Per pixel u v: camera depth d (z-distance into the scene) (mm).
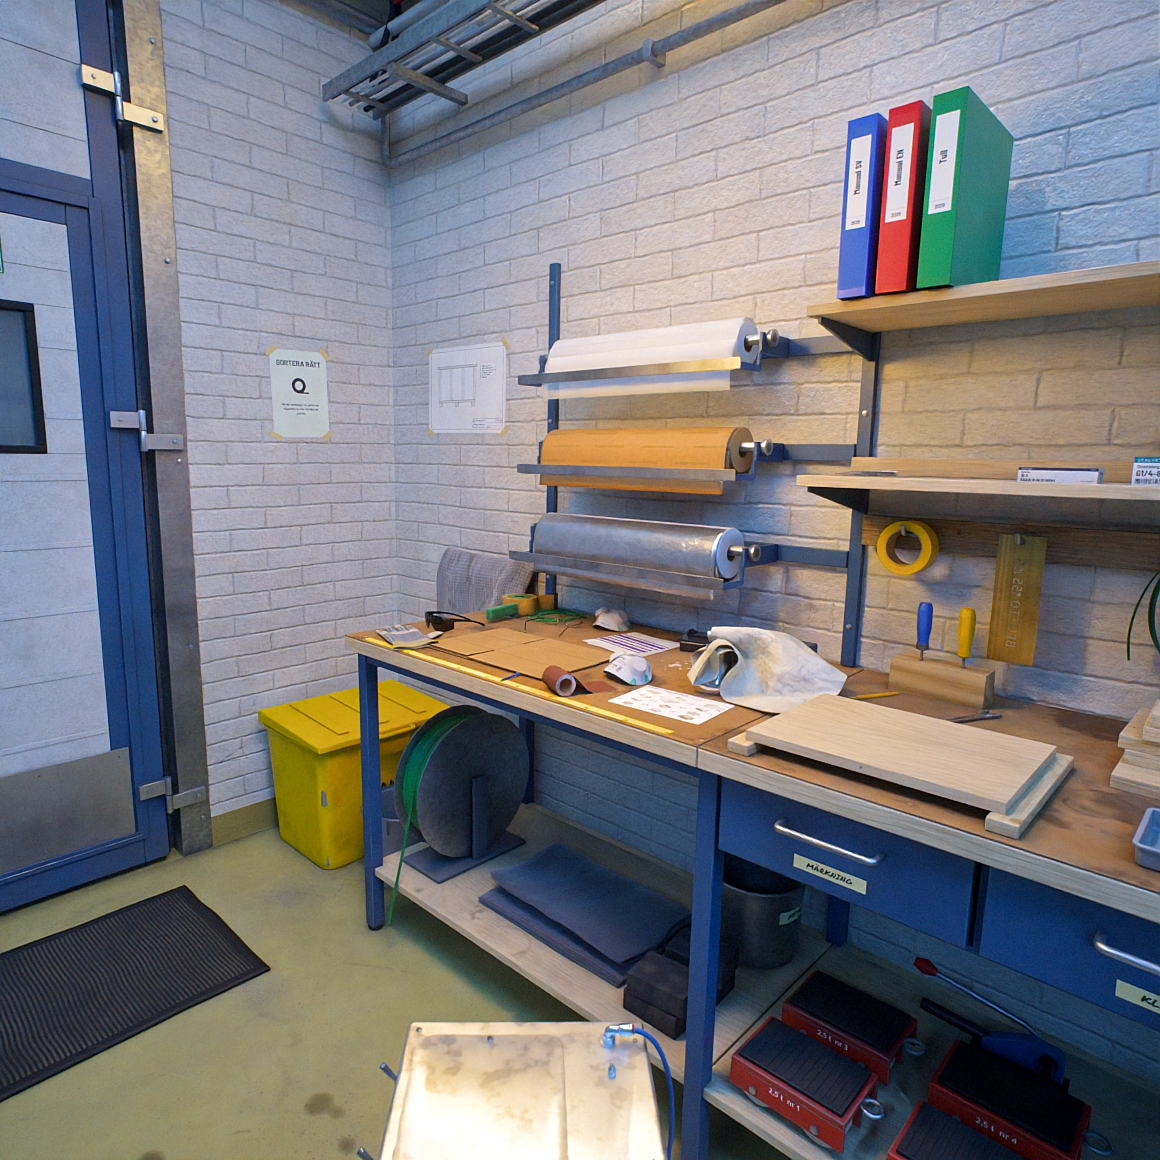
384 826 2430
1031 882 1020
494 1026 763
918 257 1418
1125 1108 1452
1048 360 1525
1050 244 1502
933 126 1332
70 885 2427
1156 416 1419
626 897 1995
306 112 2664
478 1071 706
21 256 2142
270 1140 1575
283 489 2779
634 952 1808
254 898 2429
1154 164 1384
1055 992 1641
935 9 1597
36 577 2262
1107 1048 1586
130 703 2484
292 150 2645
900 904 1146
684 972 1656
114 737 2471
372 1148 1560
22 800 2301
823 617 1913
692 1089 1481
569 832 2482
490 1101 673
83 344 2273
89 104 2209
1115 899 931
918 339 1688
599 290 2287
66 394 2260
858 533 1806
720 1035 1611
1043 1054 1507
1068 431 1515
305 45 2633
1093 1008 1595
